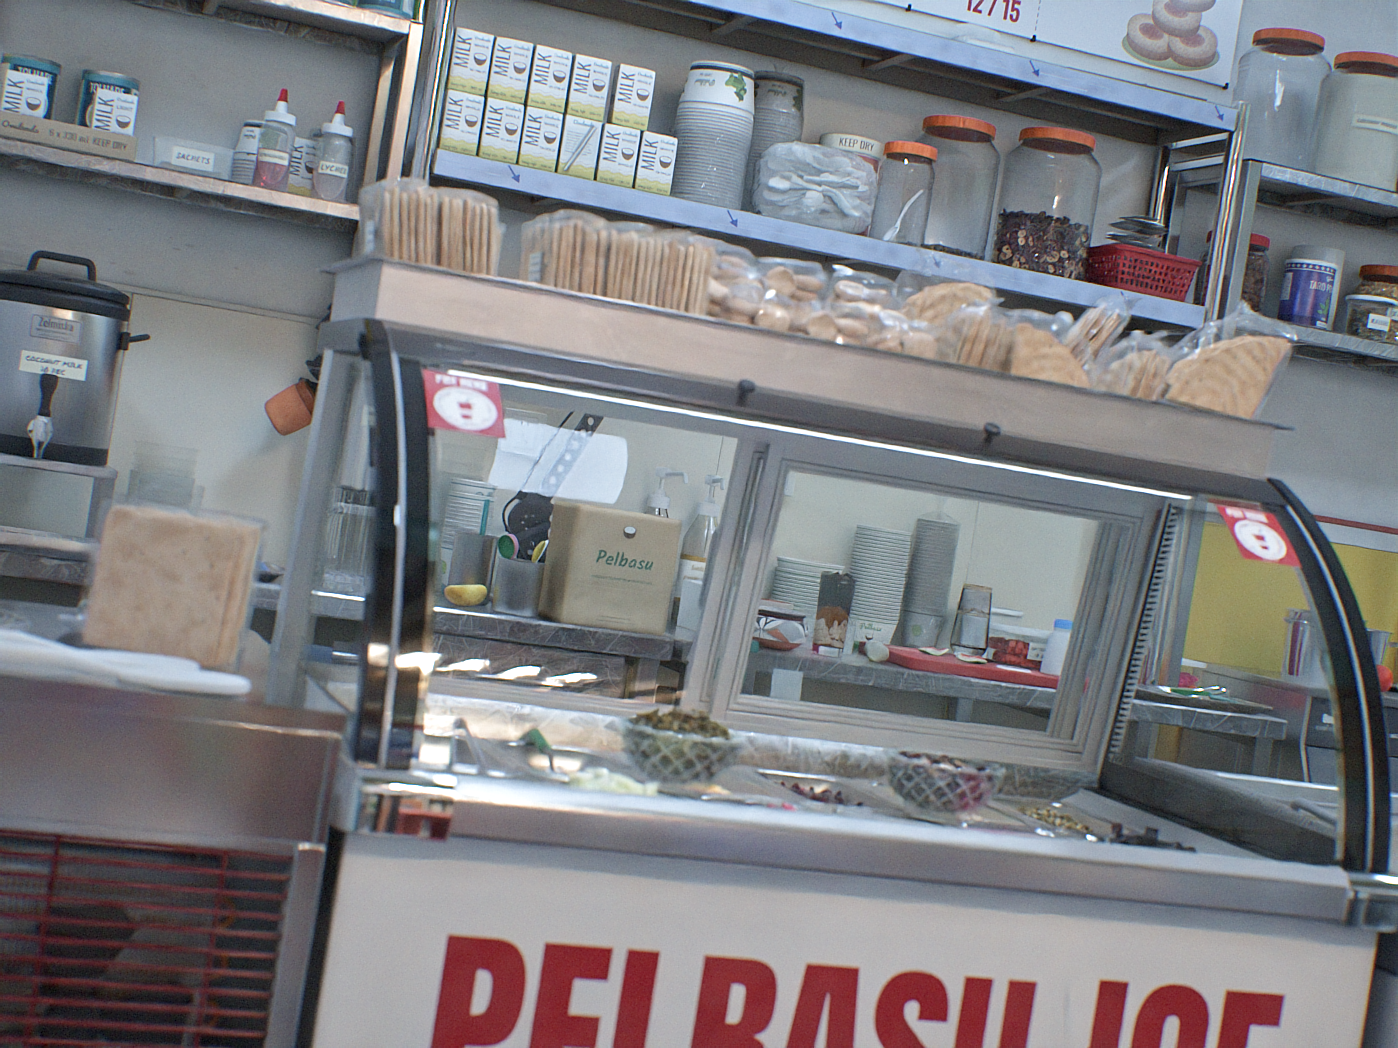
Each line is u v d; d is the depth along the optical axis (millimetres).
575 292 2407
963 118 4243
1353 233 4821
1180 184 4607
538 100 3888
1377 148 4504
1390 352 4495
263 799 1947
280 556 4074
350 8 3761
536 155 3892
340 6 3755
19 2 3863
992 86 4393
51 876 1897
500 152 3867
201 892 1942
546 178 3876
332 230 4052
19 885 1992
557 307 2419
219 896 1953
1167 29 4622
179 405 3995
